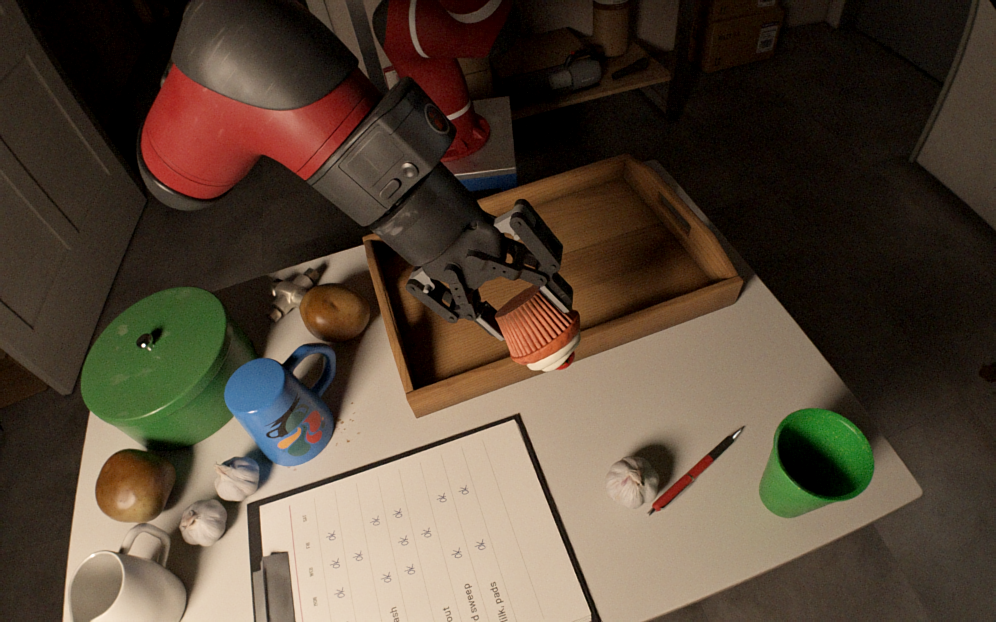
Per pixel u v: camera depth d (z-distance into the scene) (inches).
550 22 88.17
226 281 74.23
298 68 11.86
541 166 80.72
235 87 11.79
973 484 43.89
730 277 23.94
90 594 17.71
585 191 30.90
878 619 39.00
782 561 17.95
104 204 78.16
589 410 22.65
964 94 57.59
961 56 57.15
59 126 69.94
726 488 19.85
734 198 71.13
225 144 13.45
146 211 88.75
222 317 24.15
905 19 85.73
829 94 84.34
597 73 75.86
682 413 22.00
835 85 85.91
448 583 18.94
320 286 25.83
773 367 22.71
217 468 21.02
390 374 25.15
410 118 12.76
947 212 64.88
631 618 17.59
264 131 12.74
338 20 78.30
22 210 61.26
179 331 23.90
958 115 59.73
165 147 13.67
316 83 12.12
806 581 41.92
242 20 11.23
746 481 19.89
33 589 49.25
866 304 57.87
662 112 84.25
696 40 90.88
